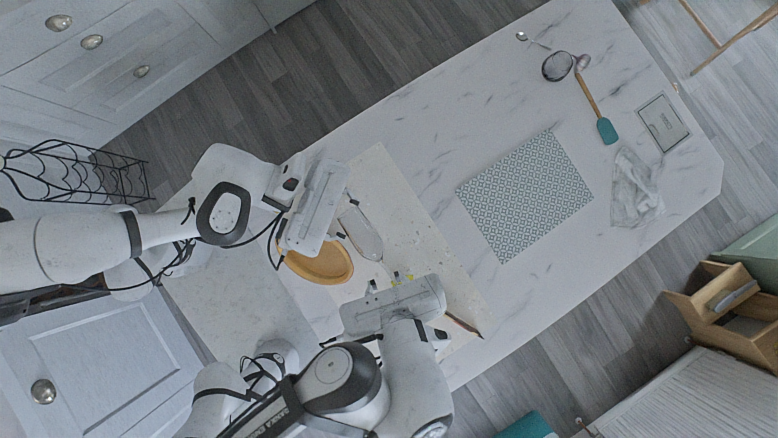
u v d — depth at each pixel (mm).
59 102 1513
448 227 1070
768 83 2040
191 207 587
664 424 1522
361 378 416
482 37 2052
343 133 1088
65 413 1137
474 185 1071
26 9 1131
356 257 1063
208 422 668
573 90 1100
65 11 1208
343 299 1055
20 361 1116
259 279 1145
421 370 480
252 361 950
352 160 1082
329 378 413
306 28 2055
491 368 1925
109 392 1300
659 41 2057
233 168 583
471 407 1910
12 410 1029
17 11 1125
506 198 1069
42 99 1455
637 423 1614
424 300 600
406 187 1077
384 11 2062
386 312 597
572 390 1915
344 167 702
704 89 2037
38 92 1417
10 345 1119
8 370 1067
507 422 1903
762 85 2039
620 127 1092
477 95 1097
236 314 1137
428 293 626
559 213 1066
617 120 1094
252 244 1153
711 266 1896
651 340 1933
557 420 1903
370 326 595
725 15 2070
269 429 395
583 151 1086
